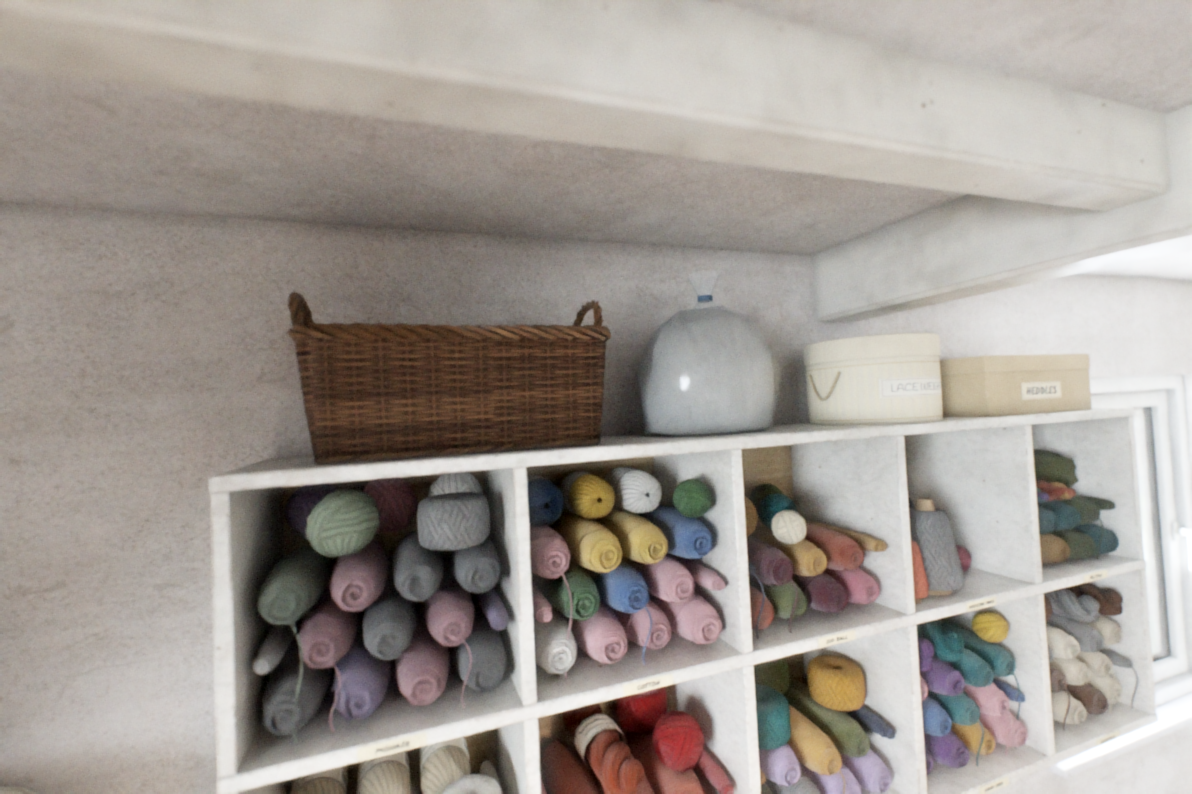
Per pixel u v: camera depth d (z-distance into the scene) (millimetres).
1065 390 1101
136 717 750
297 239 844
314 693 629
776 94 444
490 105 390
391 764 743
